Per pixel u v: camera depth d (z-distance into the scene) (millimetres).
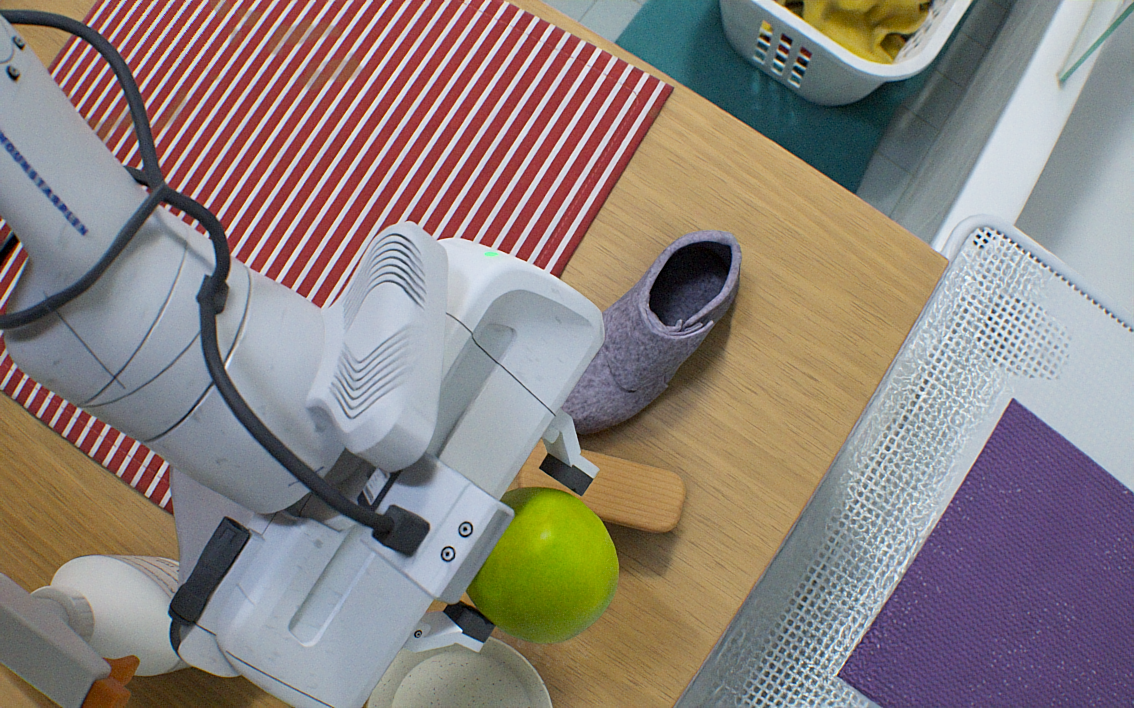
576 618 428
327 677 382
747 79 1624
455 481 318
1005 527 862
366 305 331
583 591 422
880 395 891
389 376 304
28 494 609
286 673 371
